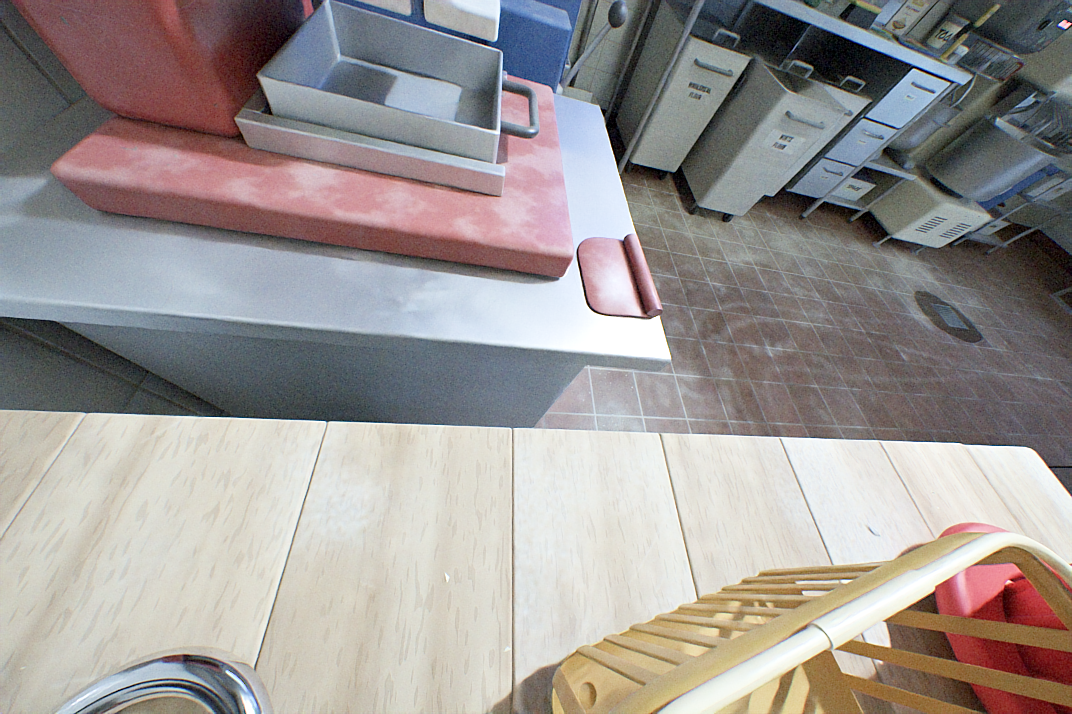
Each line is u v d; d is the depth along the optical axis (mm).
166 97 217
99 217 229
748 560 143
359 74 333
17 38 254
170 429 117
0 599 89
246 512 111
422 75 362
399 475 127
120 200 220
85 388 321
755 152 1633
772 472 169
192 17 194
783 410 1396
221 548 105
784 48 1870
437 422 535
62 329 299
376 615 105
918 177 2243
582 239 347
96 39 191
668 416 1240
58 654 87
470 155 277
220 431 120
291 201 234
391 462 129
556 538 129
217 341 292
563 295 299
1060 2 1501
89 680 86
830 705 118
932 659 98
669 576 132
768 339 1609
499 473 136
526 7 554
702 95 1678
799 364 1571
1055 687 80
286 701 92
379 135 261
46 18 183
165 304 210
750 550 146
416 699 98
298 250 255
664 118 1770
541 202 304
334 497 119
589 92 2066
